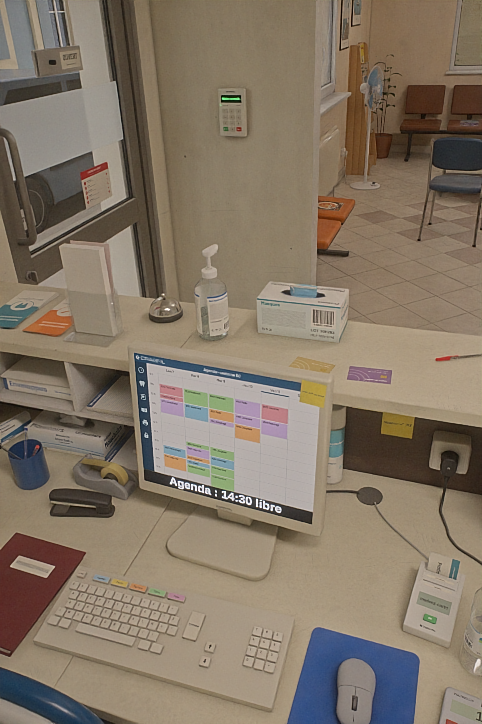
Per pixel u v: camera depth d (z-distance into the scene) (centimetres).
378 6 725.4
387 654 103.8
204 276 128.6
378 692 98.1
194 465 121.4
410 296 405.5
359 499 136.9
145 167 263.6
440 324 368.6
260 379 107.2
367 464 143.8
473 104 733.2
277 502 116.9
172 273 299.7
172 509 136.8
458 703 94.6
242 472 117.3
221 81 250.2
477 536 126.4
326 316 129.4
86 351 132.8
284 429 109.4
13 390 150.9
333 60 576.1
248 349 130.8
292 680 100.8
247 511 120.9
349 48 639.1
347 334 135.0
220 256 291.4
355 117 671.8
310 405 105.3
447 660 102.8
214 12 237.9
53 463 152.6
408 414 112.0
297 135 250.9
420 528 128.9
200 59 248.7
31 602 113.6
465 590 114.9
